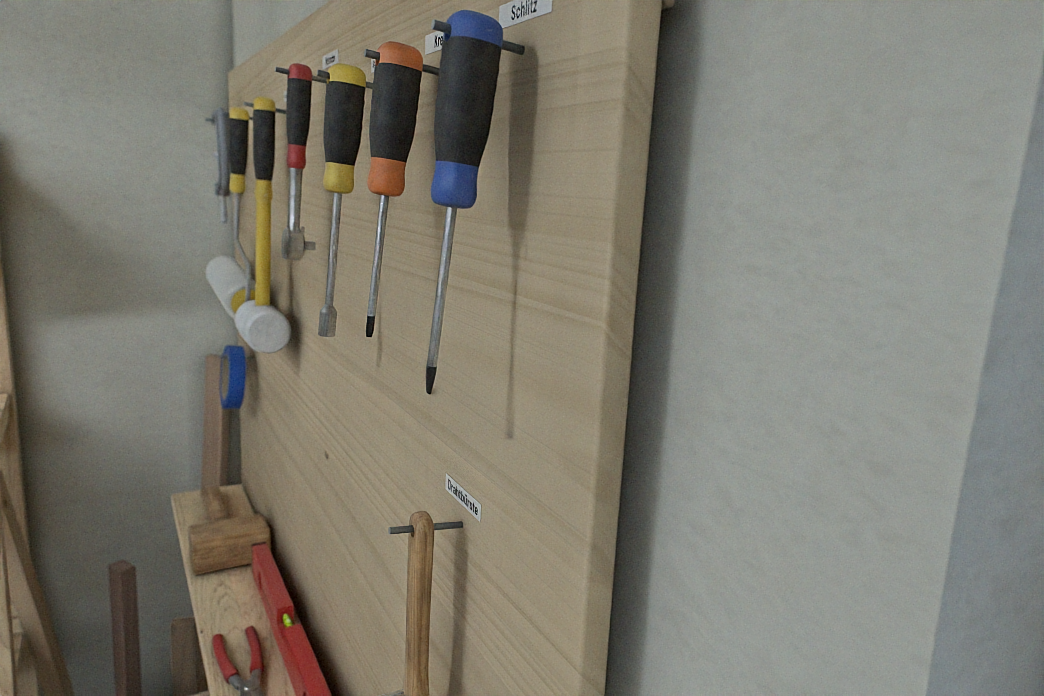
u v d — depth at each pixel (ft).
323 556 3.058
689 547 1.258
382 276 2.190
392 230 2.088
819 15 0.974
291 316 3.342
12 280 4.740
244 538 3.897
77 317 4.950
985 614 0.935
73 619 5.331
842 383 0.974
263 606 3.590
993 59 0.792
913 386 0.889
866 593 0.963
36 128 4.640
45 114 4.648
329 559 2.970
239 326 3.180
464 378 1.713
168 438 5.380
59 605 5.268
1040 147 0.782
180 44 4.915
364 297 2.359
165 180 5.032
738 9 1.095
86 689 5.475
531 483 1.459
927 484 0.881
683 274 1.230
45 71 4.605
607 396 1.243
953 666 0.923
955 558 0.874
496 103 1.495
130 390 5.194
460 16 1.289
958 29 0.822
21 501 4.870
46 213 4.752
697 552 1.241
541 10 1.322
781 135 1.038
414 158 1.907
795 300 1.032
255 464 4.487
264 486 4.245
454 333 1.749
